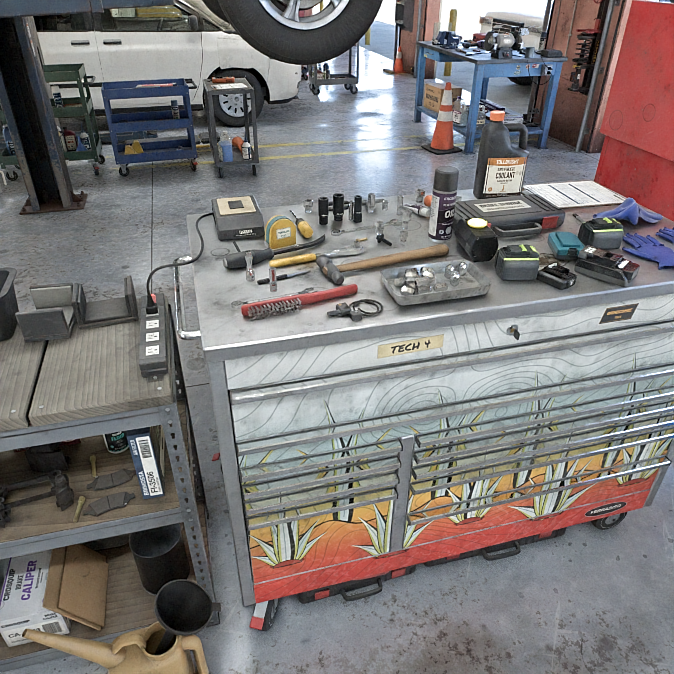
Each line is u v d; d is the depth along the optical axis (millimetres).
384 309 1274
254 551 1542
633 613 1832
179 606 1482
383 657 1713
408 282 1320
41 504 1488
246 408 1268
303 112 7889
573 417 1598
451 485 1573
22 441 1245
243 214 1586
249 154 5477
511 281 1390
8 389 1280
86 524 1436
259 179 5455
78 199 4878
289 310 1254
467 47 6428
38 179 4829
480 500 1679
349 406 1347
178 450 1371
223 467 1344
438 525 1705
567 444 1614
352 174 5600
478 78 5809
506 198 1735
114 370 1342
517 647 1740
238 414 1271
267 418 1300
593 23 5939
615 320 1431
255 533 1503
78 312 1464
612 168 2529
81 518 1452
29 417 1210
